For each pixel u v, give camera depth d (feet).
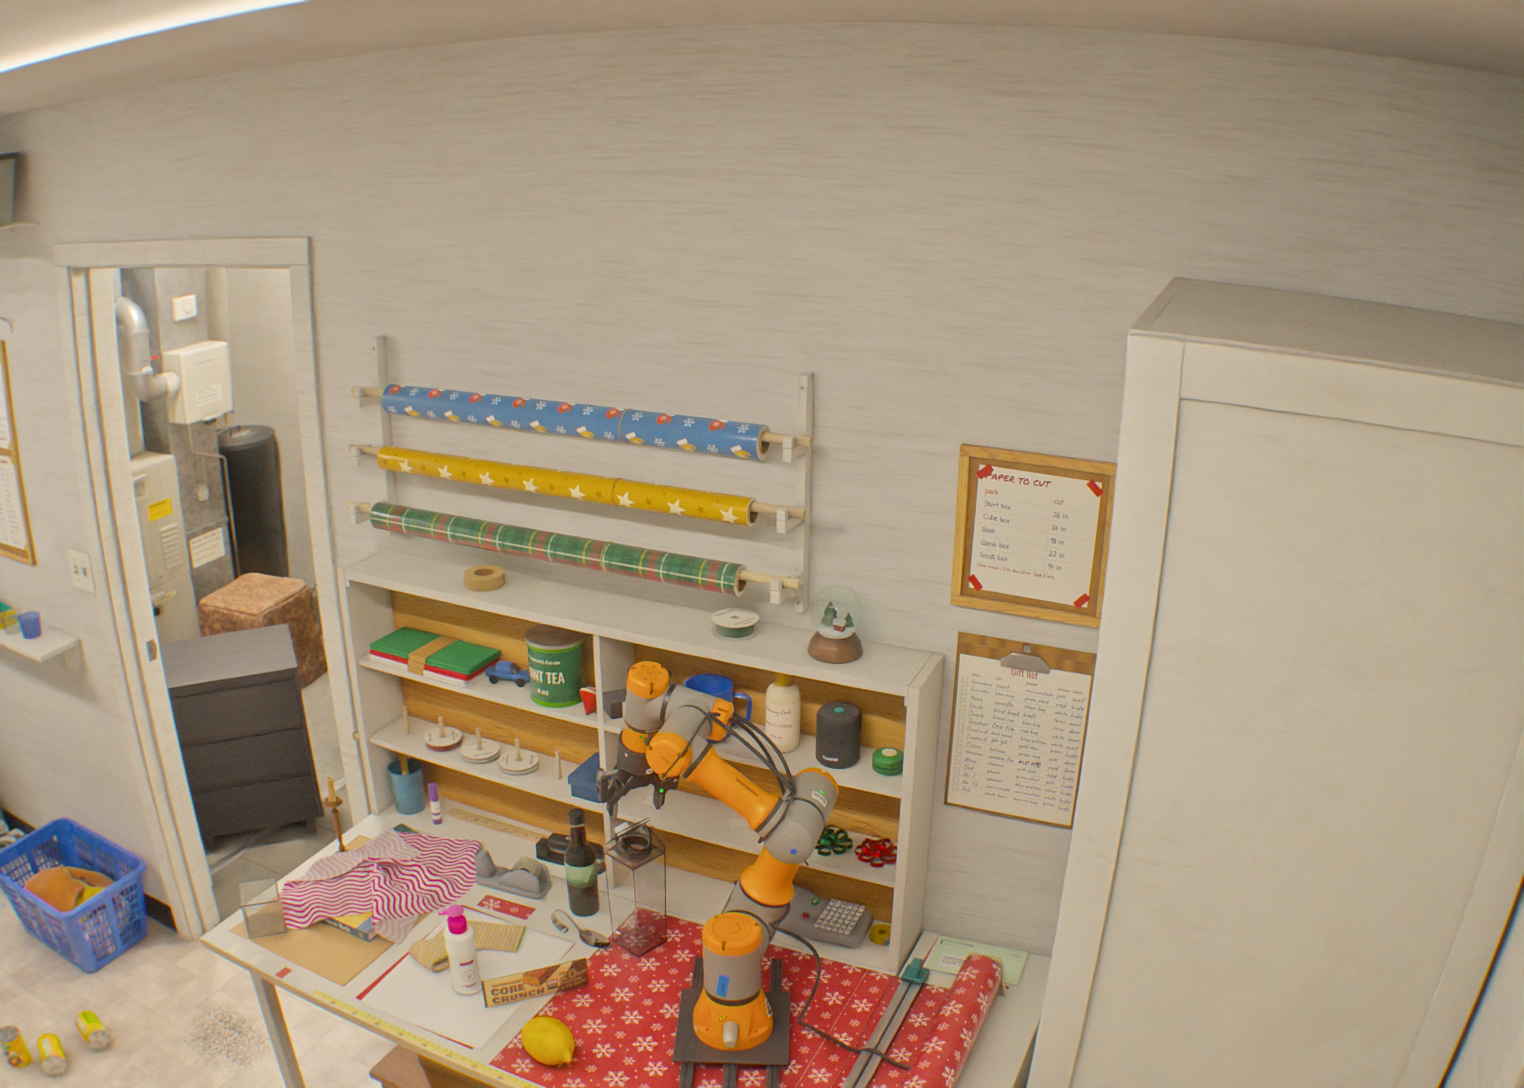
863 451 6.313
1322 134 4.943
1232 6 3.801
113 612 9.538
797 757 6.667
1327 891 4.071
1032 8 4.569
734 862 7.412
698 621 6.824
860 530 6.449
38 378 9.156
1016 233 5.668
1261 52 4.943
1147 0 3.932
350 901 6.928
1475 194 4.718
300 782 12.390
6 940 10.117
